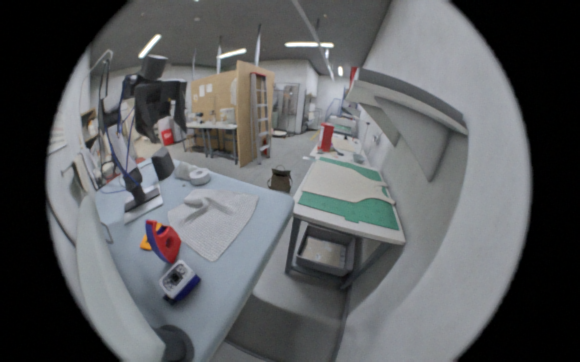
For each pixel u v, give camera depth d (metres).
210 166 2.579
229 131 2.503
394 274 0.484
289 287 0.976
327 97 6.314
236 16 1.172
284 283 1.003
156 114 0.201
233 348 0.436
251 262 0.317
